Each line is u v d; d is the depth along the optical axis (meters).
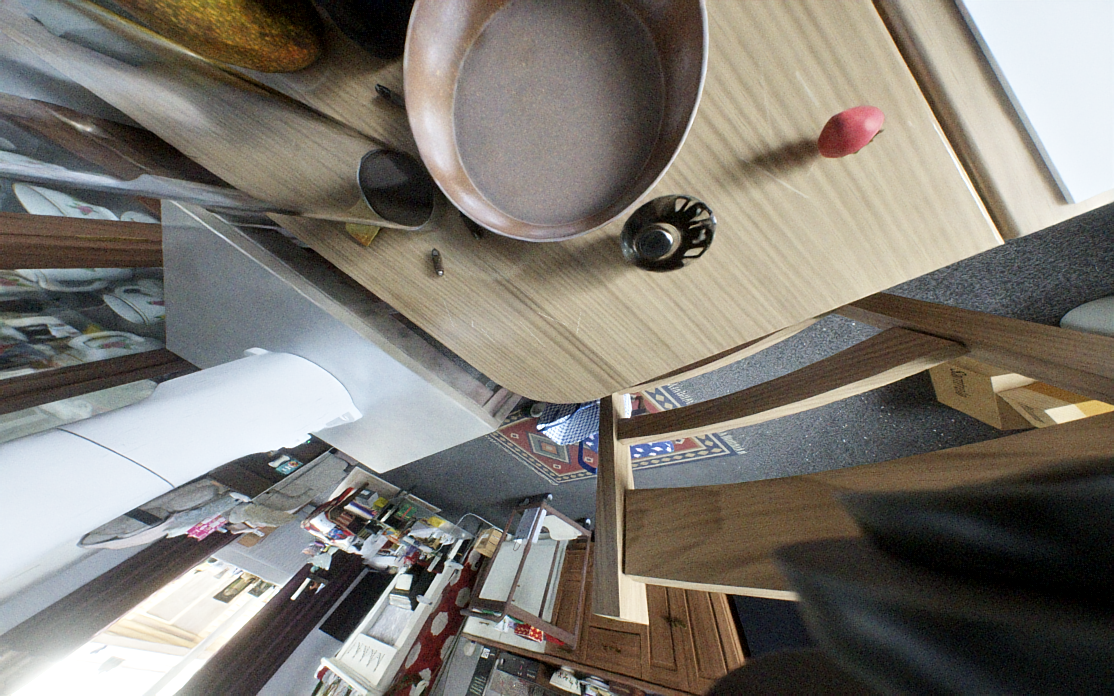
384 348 0.260
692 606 1.249
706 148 0.142
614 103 0.137
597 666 1.262
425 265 0.229
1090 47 0.099
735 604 1.251
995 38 0.103
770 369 0.947
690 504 0.207
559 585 1.744
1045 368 0.137
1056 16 0.097
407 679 1.923
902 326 0.204
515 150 0.160
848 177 0.136
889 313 0.208
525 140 0.156
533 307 0.227
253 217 0.260
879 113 0.108
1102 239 0.583
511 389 0.296
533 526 1.620
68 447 0.175
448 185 0.167
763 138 0.135
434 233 0.210
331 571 3.687
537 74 0.138
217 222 0.226
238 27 0.128
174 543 3.015
